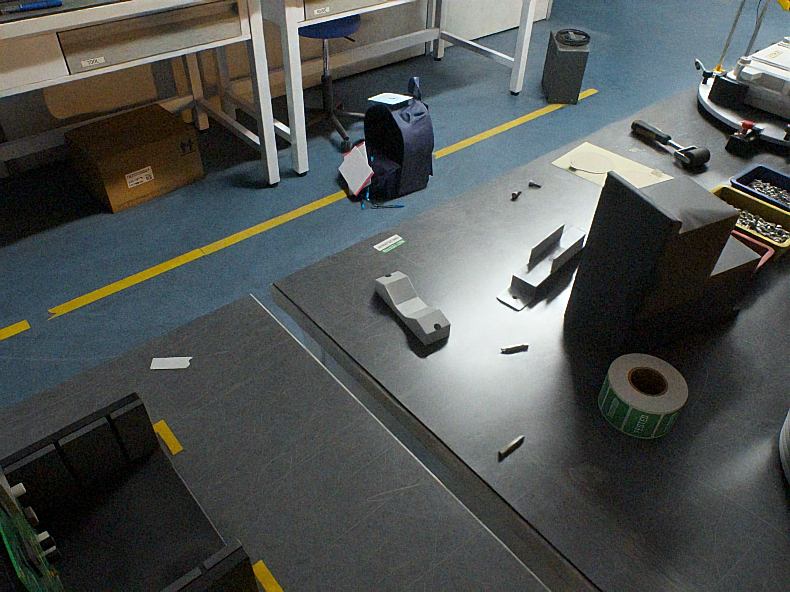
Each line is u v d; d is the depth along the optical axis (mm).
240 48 3060
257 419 720
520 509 644
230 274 2235
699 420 738
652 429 703
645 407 687
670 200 708
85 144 2432
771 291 924
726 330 857
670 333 812
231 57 3054
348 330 834
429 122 2506
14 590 557
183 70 2928
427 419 727
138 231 2414
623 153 1233
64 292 2135
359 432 710
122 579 567
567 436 715
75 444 596
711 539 625
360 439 703
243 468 670
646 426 700
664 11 4759
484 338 831
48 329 1999
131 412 623
